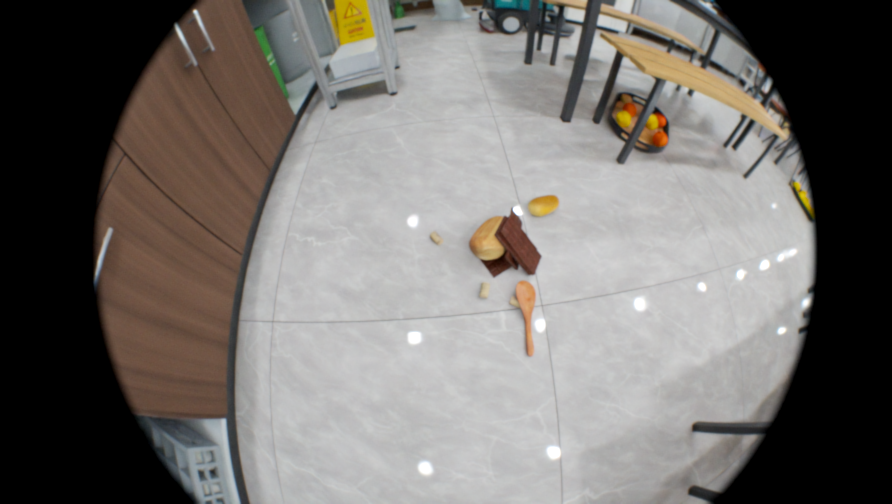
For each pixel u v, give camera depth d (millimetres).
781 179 897
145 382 217
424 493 464
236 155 619
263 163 772
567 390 566
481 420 550
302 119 1134
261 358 624
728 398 451
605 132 968
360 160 939
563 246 739
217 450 371
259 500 398
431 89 1142
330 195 872
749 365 477
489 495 455
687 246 712
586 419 525
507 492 456
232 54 476
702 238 721
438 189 850
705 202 794
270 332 661
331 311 687
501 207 808
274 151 836
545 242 748
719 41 1392
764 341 495
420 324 664
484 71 1216
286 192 901
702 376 514
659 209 784
